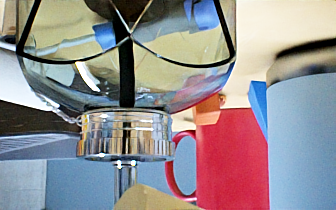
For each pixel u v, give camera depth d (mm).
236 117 465
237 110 466
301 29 256
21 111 374
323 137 260
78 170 2510
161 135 157
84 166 2501
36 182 2587
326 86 263
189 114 504
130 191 68
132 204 65
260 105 368
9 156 570
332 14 236
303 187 262
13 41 196
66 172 2533
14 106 378
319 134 261
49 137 525
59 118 364
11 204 2619
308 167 261
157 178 2350
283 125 278
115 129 152
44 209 2533
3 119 378
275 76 288
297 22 246
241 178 455
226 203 454
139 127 153
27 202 2586
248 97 409
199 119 407
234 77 355
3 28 189
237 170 456
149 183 2360
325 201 254
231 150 461
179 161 2325
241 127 463
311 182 259
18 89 283
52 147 550
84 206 2463
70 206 2491
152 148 152
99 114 154
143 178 2375
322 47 271
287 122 275
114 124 152
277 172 279
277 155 281
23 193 2604
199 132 488
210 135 473
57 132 356
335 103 260
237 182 454
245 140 461
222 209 454
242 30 258
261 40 274
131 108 153
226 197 455
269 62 317
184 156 2320
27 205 2583
